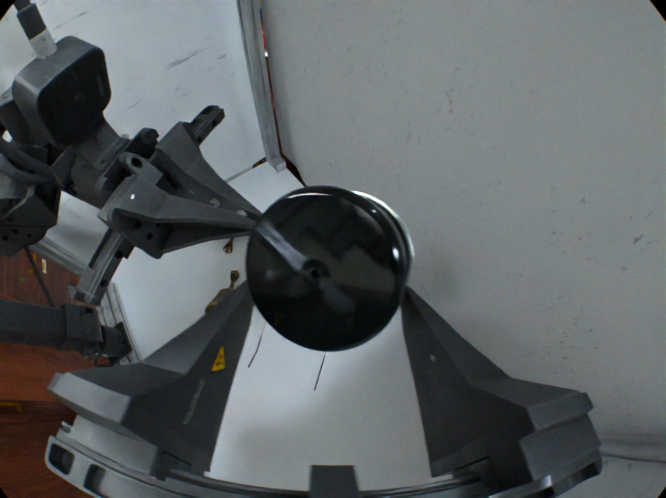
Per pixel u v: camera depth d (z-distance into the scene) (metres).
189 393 0.059
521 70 0.129
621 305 0.140
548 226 0.177
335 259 0.083
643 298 0.117
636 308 0.125
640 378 0.126
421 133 0.245
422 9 0.148
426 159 0.264
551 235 0.178
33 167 0.085
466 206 0.264
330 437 0.383
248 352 0.442
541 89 0.126
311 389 0.420
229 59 0.374
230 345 0.086
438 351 0.079
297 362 0.440
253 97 0.460
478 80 0.161
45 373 0.508
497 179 0.209
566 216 0.157
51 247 0.326
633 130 0.079
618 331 0.146
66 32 0.148
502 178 0.203
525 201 0.189
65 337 0.245
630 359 0.137
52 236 0.343
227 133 0.507
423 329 0.090
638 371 0.128
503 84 0.148
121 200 0.102
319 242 0.084
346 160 0.418
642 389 0.124
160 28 0.245
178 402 0.053
